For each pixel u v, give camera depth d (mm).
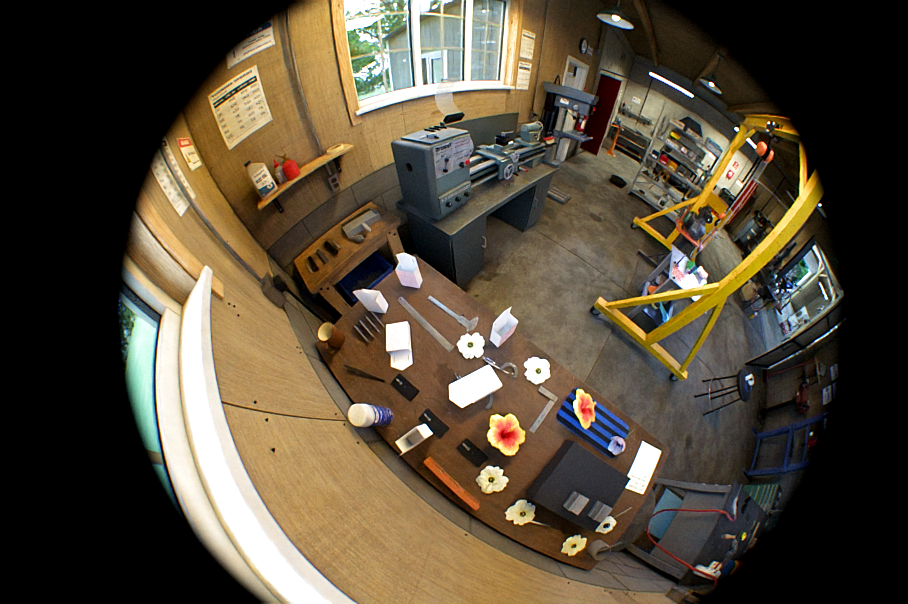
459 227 1304
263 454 156
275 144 517
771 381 1247
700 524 370
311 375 526
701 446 1181
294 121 513
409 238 1921
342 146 787
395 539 217
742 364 1582
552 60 1265
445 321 814
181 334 117
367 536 182
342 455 347
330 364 705
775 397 1004
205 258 221
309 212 972
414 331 790
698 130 2330
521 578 243
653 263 2190
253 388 234
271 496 111
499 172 1394
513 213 2193
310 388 461
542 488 489
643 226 2378
